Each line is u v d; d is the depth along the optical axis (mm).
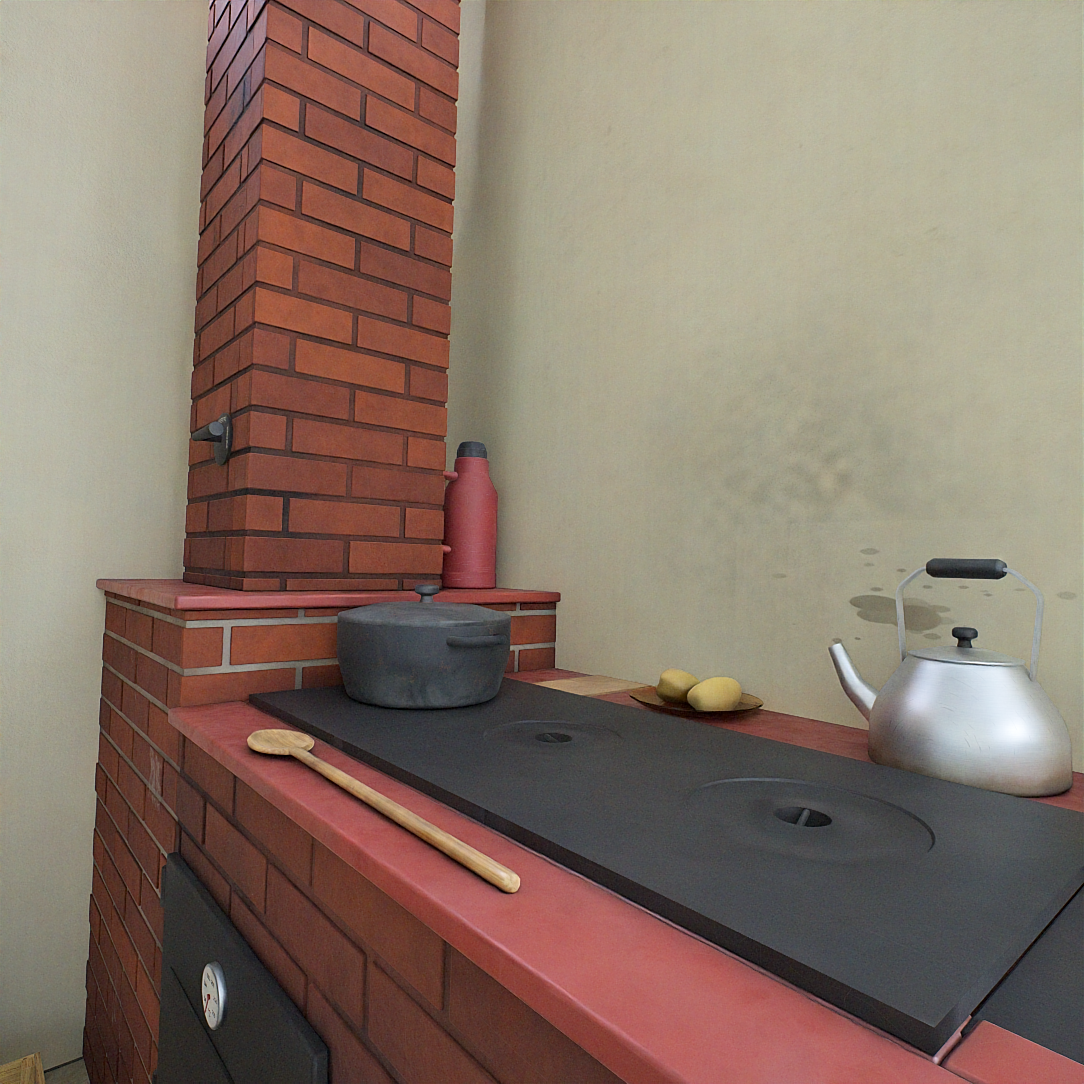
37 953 1328
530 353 1480
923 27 897
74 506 1371
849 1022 318
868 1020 318
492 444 1570
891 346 910
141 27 1453
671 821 529
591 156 1362
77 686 1373
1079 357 757
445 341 1305
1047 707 673
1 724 1295
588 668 1308
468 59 1715
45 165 1344
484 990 403
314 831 554
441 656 879
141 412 1449
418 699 884
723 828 524
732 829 522
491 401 1580
